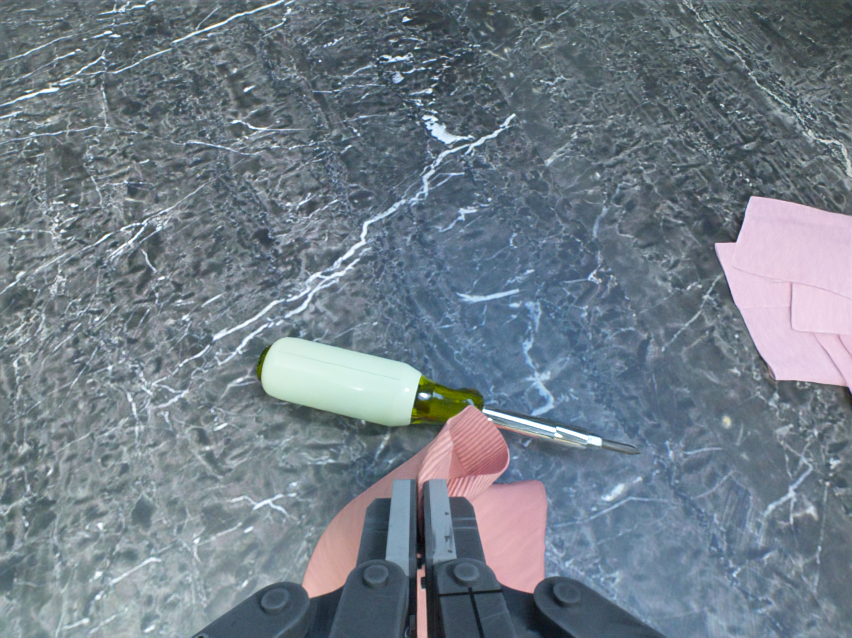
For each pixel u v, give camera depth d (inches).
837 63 14.81
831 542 8.60
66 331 10.47
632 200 12.25
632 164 12.82
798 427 9.56
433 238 11.67
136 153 12.93
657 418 9.64
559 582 3.48
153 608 8.09
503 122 13.54
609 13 15.96
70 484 9.01
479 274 11.20
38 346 10.30
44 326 10.53
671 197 12.30
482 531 8.36
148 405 9.71
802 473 9.15
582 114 13.71
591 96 14.06
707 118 13.65
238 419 9.59
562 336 10.47
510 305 10.82
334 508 8.83
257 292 10.95
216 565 8.39
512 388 9.91
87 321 10.59
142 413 9.64
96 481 9.03
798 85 14.33
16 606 8.10
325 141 13.17
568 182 12.52
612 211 12.08
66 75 14.39
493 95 14.06
